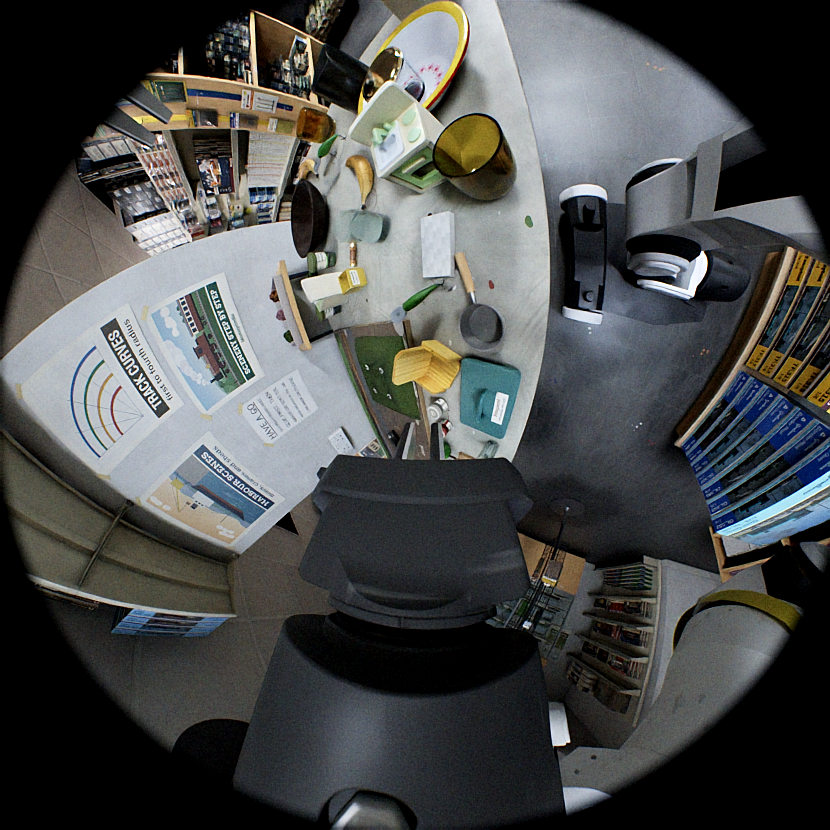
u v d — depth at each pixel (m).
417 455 0.659
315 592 0.829
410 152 0.052
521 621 0.515
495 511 0.054
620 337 0.438
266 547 0.835
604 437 0.722
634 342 0.389
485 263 0.175
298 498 0.646
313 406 0.642
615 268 0.245
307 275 0.358
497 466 0.072
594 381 0.651
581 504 1.052
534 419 1.081
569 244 0.322
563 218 0.303
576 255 0.315
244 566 0.458
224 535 0.293
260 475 0.474
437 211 0.150
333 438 0.732
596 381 0.641
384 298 0.332
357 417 0.859
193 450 0.230
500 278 0.178
